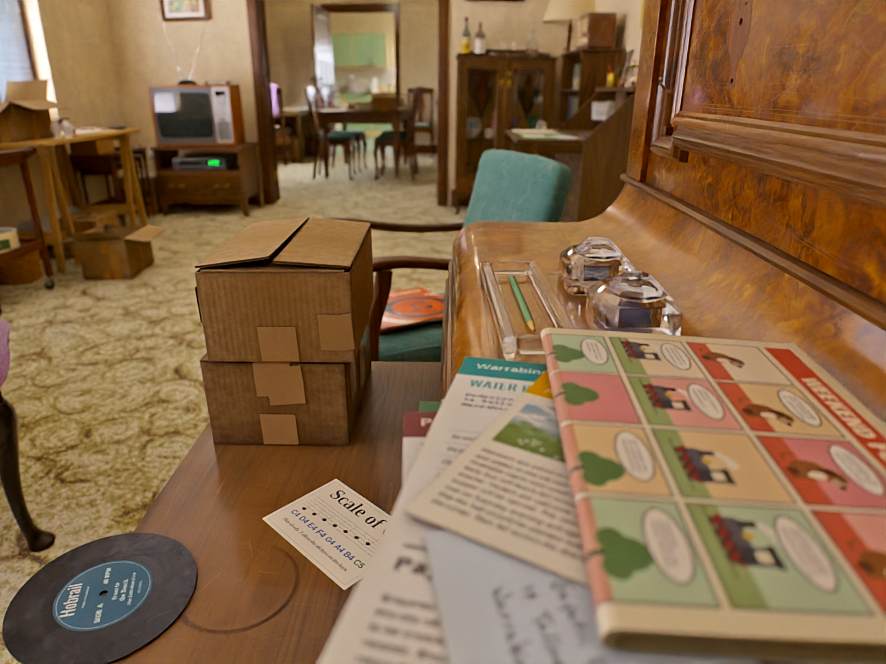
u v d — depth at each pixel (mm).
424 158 8951
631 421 349
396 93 6344
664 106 838
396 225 2003
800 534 262
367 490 722
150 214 5000
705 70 727
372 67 12694
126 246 3245
